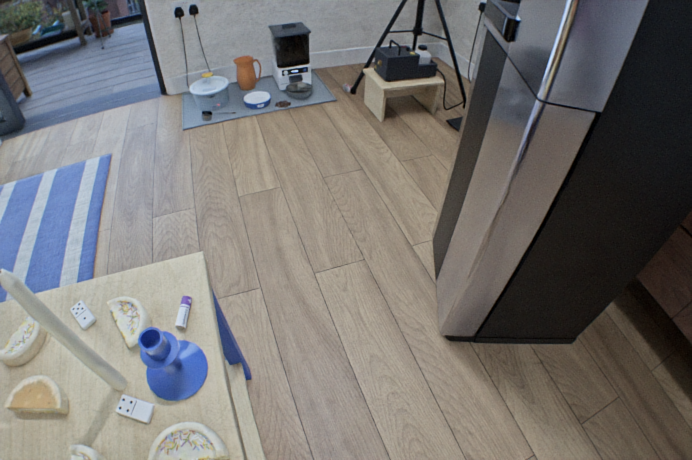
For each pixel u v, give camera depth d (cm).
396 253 115.2
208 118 164.7
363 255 114.4
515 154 52.9
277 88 189.4
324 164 144.8
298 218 124.5
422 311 101.1
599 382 84.6
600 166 50.7
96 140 157.9
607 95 42.3
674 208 54.5
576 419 78.3
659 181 50.9
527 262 68.7
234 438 37.8
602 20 35.5
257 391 84.4
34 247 110.8
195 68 183.6
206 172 140.6
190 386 40.9
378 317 99.7
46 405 35.6
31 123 171.3
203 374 42.3
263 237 118.4
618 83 40.8
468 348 93.3
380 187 136.3
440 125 168.0
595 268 68.4
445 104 182.8
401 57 150.6
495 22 57.7
